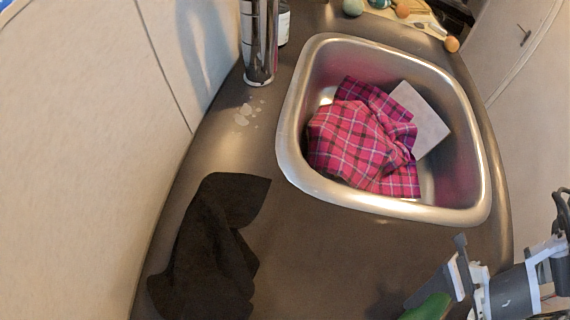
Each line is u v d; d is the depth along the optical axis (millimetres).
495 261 222
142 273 211
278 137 307
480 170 302
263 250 238
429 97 487
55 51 73
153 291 175
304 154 483
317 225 254
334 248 242
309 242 245
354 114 463
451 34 2590
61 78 85
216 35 283
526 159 930
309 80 376
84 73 104
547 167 710
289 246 242
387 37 472
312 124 446
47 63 70
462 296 133
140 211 210
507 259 220
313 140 442
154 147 219
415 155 461
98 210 144
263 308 207
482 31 1394
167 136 240
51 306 75
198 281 173
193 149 295
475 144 329
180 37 205
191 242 205
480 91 1530
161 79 200
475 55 1575
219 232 214
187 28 211
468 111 368
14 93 51
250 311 177
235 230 242
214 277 180
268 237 246
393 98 498
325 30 459
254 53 295
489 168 304
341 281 223
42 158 83
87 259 128
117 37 122
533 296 69
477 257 228
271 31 240
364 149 431
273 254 237
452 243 242
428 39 506
